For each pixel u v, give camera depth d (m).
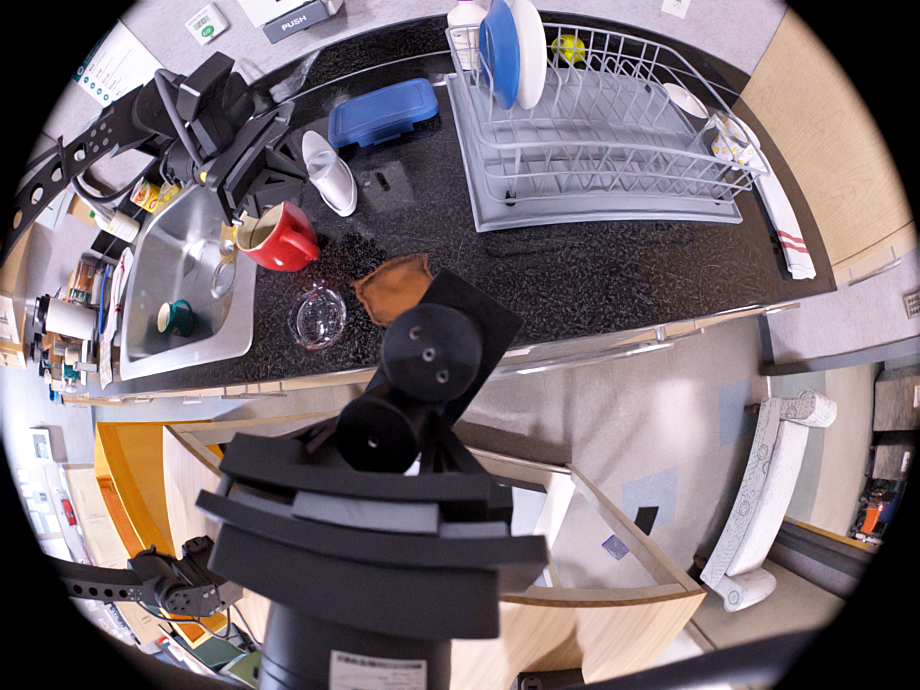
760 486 0.706
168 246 0.568
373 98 0.375
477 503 0.066
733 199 0.305
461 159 0.366
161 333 0.555
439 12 0.323
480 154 0.276
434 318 0.094
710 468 1.033
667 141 0.341
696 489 1.028
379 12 0.299
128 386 0.396
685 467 1.058
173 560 0.191
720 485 1.006
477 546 0.054
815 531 0.400
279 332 0.355
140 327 0.473
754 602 0.385
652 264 0.319
